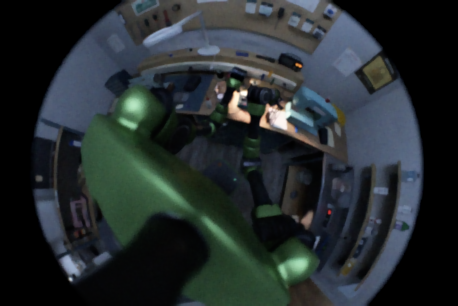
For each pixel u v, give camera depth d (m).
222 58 0.558
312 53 0.321
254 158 0.514
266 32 0.309
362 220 0.372
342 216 0.492
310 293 0.622
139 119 0.115
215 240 0.073
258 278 0.071
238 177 1.307
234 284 0.070
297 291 0.813
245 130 0.914
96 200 0.069
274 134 0.836
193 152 1.567
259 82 0.673
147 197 0.073
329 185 0.705
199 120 0.877
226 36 0.419
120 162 0.074
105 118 0.085
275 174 1.584
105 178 0.072
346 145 0.745
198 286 0.068
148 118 0.125
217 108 0.515
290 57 0.436
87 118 0.401
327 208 0.677
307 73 0.557
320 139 0.707
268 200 0.339
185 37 0.405
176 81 0.706
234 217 0.105
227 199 0.131
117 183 0.072
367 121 0.386
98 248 1.224
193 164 1.557
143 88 0.105
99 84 0.352
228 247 0.073
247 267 0.072
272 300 0.067
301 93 0.464
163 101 0.161
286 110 0.709
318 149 0.740
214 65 0.616
